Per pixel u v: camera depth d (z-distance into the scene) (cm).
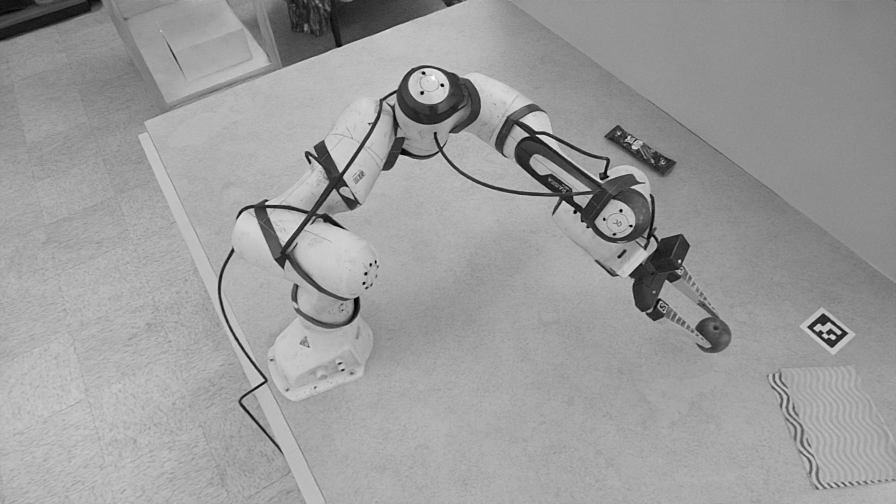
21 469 171.6
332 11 287.5
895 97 107.3
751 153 142.4
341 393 111.4
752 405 108.2
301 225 83.1
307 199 89.8
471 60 178.2
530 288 125.6
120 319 204.3
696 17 137.8
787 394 109.0
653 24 150.2
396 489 100.2
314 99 167.8
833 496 97.6
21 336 200.6
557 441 104.8
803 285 124.7
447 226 136.9
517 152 95.9
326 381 112.0
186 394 186.2
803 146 129.1
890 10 101.2
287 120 162.1
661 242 98.7
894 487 98.1
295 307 98.4
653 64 156.7
